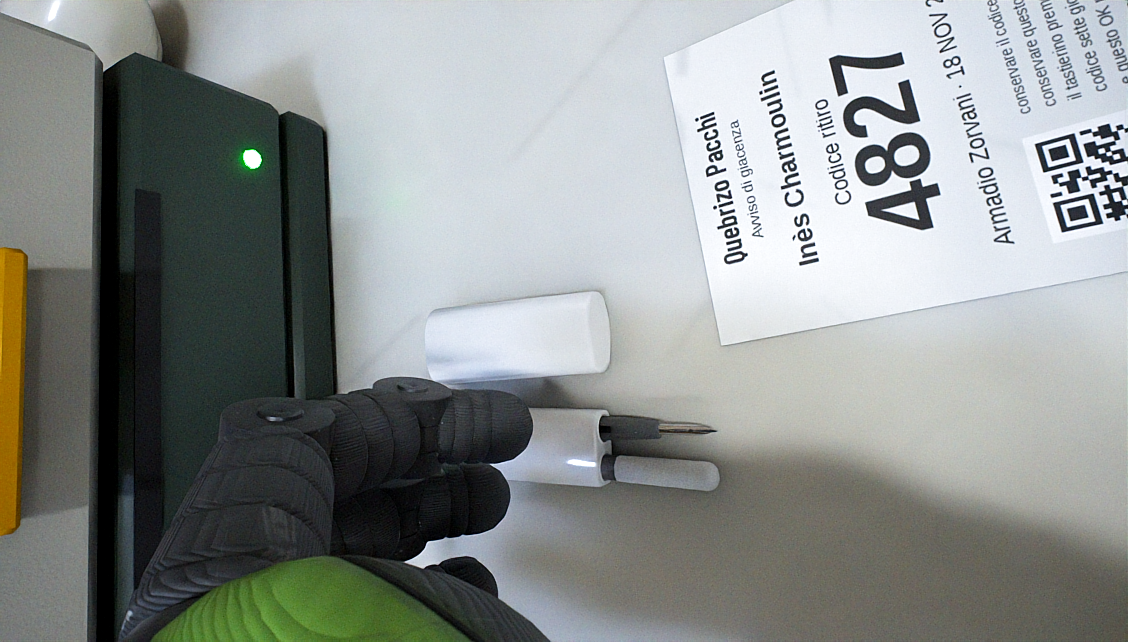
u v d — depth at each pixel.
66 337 0.166
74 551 0.160
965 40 0.140
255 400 0.094
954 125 0.140
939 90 0.142
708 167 0.168
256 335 0.210
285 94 0.268
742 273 0.161
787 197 0.157
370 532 0.110
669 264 0.173
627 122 0.182
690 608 0.163
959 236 0.138
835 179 0.152
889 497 0.142
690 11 0.175
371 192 0.236
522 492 0.192
